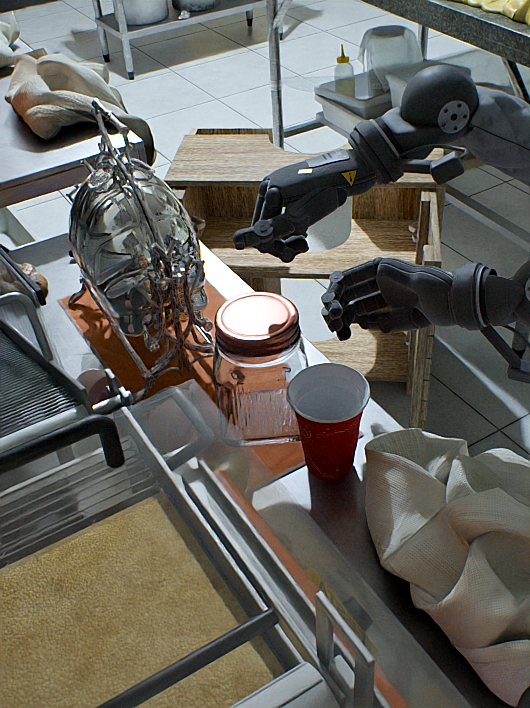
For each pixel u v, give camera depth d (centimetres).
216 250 196.8
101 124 88.2
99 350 100.7
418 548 69.3
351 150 76.5
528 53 158.6
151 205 86.1
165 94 366.6
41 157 122.4
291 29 427.4
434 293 76.2
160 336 88.6
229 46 412.2
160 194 87.5
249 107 349.4
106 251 86.1
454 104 71.8
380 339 210.7
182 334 90.1
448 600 63.3
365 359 204.8
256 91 363.1
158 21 378.8
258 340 77.3
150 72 389.7
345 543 75.9
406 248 192.5
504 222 223.5
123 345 101.2
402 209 201.3
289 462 84.1
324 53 396.2
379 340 210.4
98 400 89.9
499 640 63.2
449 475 73.6
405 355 205.1
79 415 58.3
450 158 67.9
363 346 208.9
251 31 428.6
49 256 119.0
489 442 187.9
